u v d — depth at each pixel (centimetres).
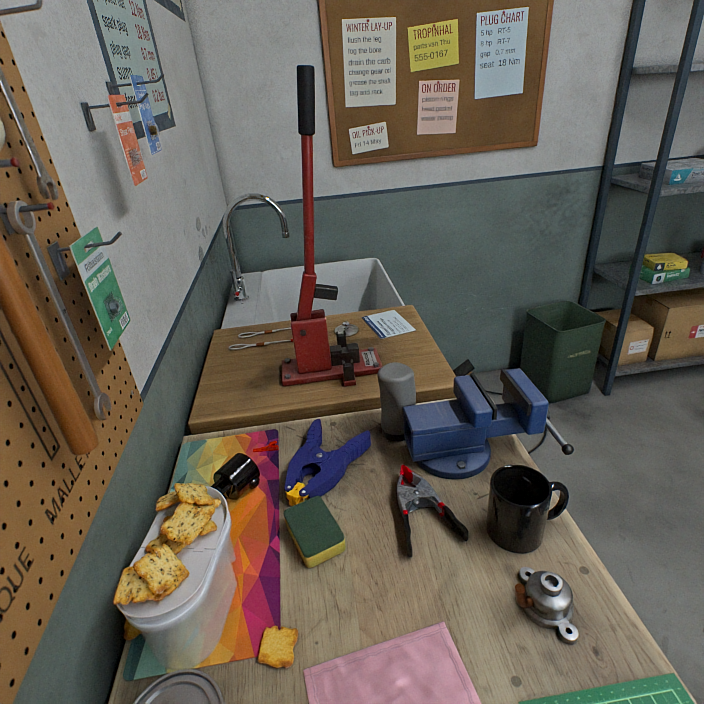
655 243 241.3
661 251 244.1
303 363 108.4
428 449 79.9
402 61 186.1
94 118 76.0
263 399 104.8
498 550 67.1
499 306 248.4
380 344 122.2
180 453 90.9
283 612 61.8
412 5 177.4
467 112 198.3
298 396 104.7
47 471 47.2
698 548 162.0
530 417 76.7
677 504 178.5
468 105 197.0
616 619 57.5
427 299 241.1
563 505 68.3
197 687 48.8
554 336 220.4
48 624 47.7
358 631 58.8
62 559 47.8
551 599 56.6
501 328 255.3
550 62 194.0
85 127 72.1
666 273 214.2
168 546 56.9
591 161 216.4
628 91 203.4
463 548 67.9
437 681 53.2
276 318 200.5
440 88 192.5
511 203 221.5
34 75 59.2
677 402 230.4
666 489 185.0
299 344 105.8
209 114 188.2
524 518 62.7
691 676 129.0
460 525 68.3
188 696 48.1
